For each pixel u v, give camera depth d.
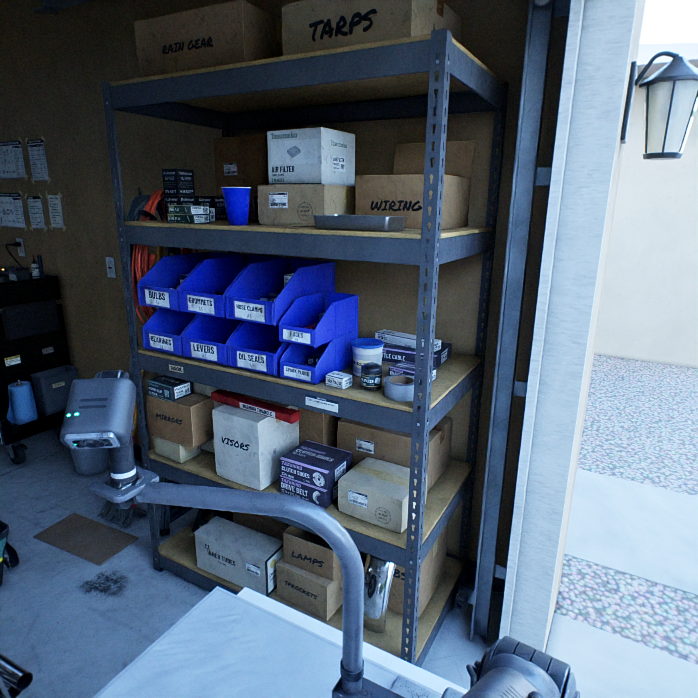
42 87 2.840
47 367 3.166
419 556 1.565
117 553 2.353
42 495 2.806
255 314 1.657
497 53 1.688
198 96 1.546
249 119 2.194
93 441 0.523
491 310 1.896
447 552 2.236
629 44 1.216
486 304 1.841
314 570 1.876
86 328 3.158
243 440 1.820
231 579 2.039
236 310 1.693
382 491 1.628
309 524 0.592
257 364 1.703
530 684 0.421
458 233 1.454
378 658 0.923
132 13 2.405
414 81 1.592
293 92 1.773
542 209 1.731
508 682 0.407
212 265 1.932
